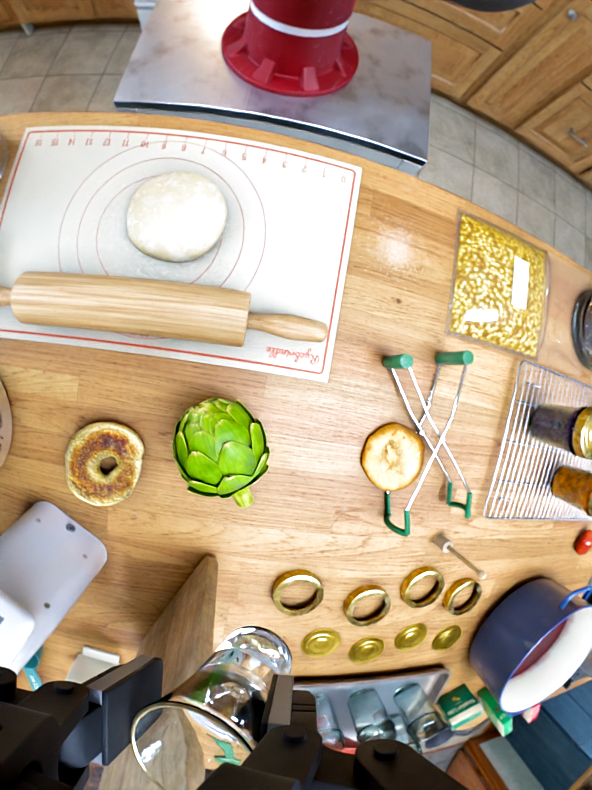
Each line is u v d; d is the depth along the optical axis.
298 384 0.395
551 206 1.383
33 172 0.289
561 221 1.408
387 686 0.518
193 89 0.328
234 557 0.419
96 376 0.353
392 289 0.395
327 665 0.482
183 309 0.302
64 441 0.357
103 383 0.356
